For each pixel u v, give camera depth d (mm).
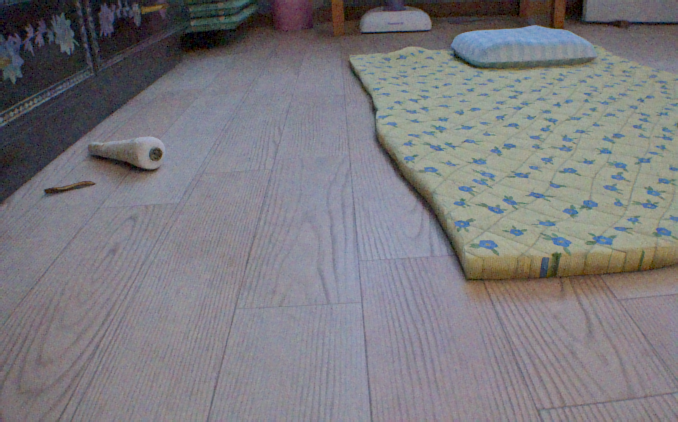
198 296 484
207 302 475
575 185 623
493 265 473
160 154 774
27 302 486
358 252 539
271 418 351
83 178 777
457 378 374
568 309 435
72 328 448
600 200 584
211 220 623
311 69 1384
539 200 592
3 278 528
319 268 517
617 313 424
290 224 602
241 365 399
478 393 360
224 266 529
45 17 770
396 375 381
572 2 2327
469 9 2345
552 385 360
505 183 637
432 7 2340
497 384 366
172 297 485
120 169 800
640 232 495
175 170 779
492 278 480
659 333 397
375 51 1579
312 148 826
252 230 595
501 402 350
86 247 580
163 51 1468
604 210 561
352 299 468
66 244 590
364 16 1919
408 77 1177
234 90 1223
